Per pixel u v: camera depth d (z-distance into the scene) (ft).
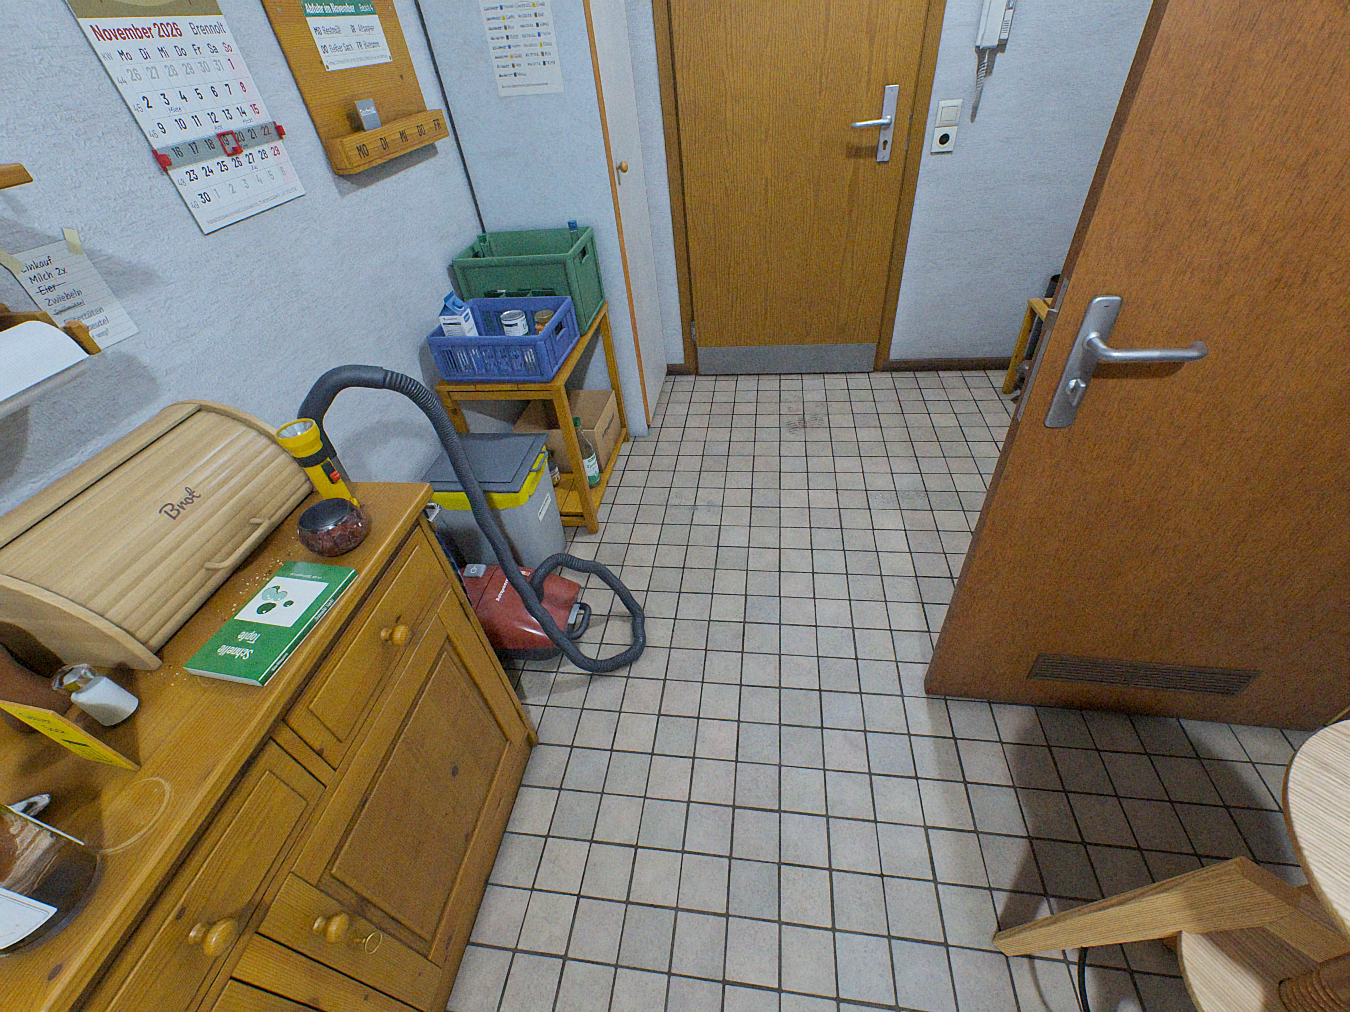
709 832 4.279
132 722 2.161
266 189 3.888
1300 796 1.744
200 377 3.480
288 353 4.105
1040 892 3.822
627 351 7.537
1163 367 2.828
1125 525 3.468
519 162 6.227
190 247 3.409
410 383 3.602
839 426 8.146
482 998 3.663
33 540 2.212
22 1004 1.529
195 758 2.025
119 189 3.038
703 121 7.261
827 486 7.171
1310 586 3.535
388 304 5.156
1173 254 2.510
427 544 3.284
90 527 2.313
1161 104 2.196
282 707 2.232
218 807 2.069
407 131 5.083
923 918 3.771
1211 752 4.393
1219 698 4.342
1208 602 3.752
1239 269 2.506
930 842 4.100
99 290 2.952
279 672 2.275
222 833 2.080
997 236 7.752
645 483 7.555
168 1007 1.893
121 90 3.026
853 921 3.792
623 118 6.517
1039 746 4.542
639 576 6.301
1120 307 2.664
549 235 6.618
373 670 2.836
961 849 4.050
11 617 2.191
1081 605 3.956
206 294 3.509
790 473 7.436
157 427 2.727
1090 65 6.504
